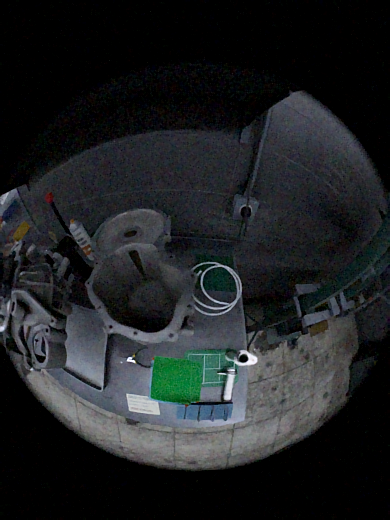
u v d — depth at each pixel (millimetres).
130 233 375
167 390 258
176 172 341
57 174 233
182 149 277
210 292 480
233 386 261
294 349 1025
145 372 295
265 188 360
